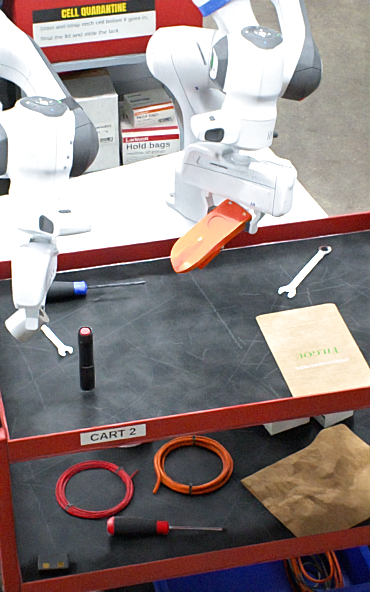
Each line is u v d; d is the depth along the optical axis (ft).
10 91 14.254
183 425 8.077
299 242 9.348
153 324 8.778
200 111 10.046
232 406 8.080
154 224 10.497
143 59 13.039
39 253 7.416
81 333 8.075
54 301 8.931
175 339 8.681
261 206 8.478
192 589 10.081
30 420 8.193
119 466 9.413
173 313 8.850
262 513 9.124
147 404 8.284
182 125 15.209
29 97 7.467
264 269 9.152
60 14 12.657
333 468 9.325
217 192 8.617
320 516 9.072
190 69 9.862
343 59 16.138
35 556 8.876
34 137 7.345
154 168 10.992
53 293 8.872
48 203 7.431
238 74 8.242
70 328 8.752
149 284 9.047
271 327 8.751
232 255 9.253
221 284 9.047
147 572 8.705
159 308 8.883
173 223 10.506
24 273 7.337
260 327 8.752
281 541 8.788
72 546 8.932
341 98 15.575
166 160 11.067
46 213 7.376
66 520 9.083
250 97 8.261
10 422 8.181
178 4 12.833
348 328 8.751
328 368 8.492
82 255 9.094
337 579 9.973
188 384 8.402
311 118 15.301
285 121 15.261
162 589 9.587
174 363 8.530
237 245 9.293
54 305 8.904
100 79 13.652
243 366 8.511
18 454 7.954
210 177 8.617
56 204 7.452
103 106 13.485
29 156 7.370
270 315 8.829
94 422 8.181
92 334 8.087
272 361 8.542
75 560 8.853
